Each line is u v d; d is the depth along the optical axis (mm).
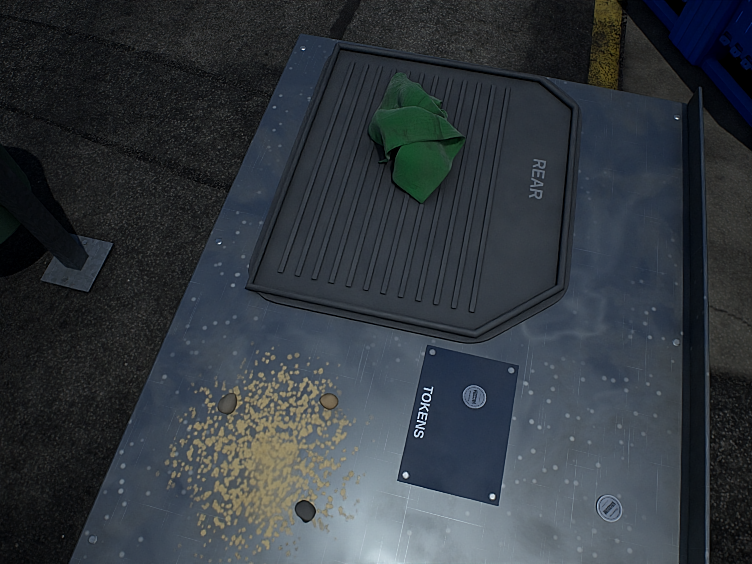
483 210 757
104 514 590
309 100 851
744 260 1598
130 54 1959
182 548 576
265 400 645
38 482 1323
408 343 678
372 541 580
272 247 731
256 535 582
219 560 571
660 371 663
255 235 744
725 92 1876
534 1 2094
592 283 715
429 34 2009
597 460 617
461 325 683
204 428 631
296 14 2055
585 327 688
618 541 580
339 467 613
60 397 1416
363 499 599
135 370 1449
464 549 577
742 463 1348
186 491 601
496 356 671
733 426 1388
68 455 1352
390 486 605
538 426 634
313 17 2048
